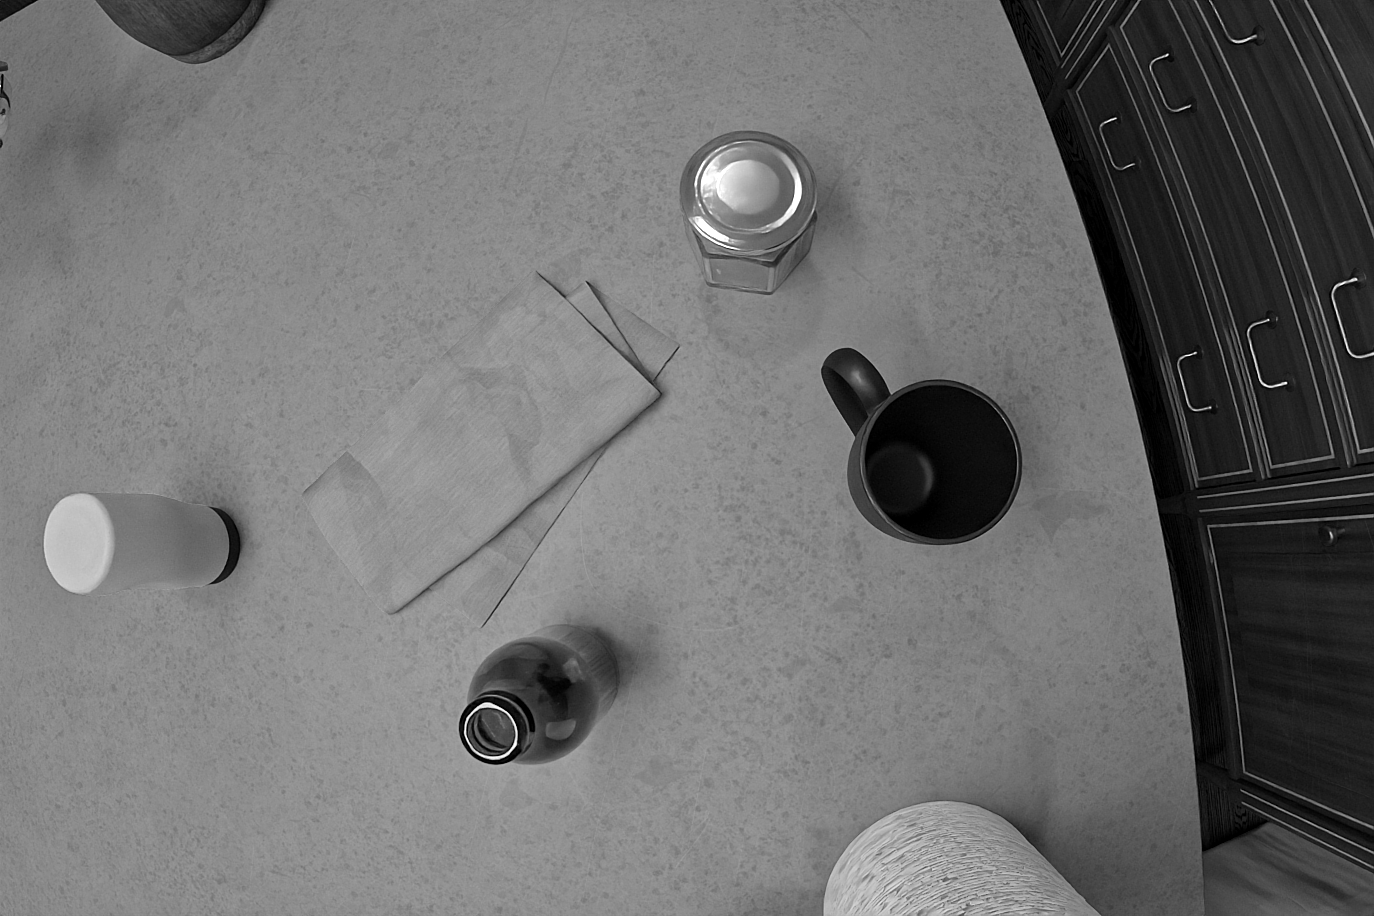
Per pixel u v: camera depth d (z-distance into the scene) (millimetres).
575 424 486
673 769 474
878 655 474
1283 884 953
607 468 504
